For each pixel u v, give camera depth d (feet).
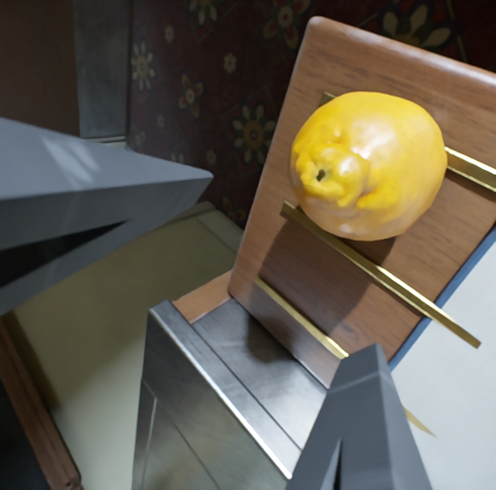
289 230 0.765
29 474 2.048
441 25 2.629
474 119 0.466
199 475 0.944
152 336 0.880
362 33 0.542
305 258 0.756
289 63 3.665
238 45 4.077
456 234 0.524
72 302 3.197
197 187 0.208
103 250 0.182
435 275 0.565
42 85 4.934
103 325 3.093
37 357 2.688
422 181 0.386
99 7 4.941
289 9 3.481
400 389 0.671
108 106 5.893
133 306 3.363
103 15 5.040
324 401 0.202
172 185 0.178
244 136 4.440
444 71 0.474
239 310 0.981
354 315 0.706
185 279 3.878
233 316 0.956
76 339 2.907
